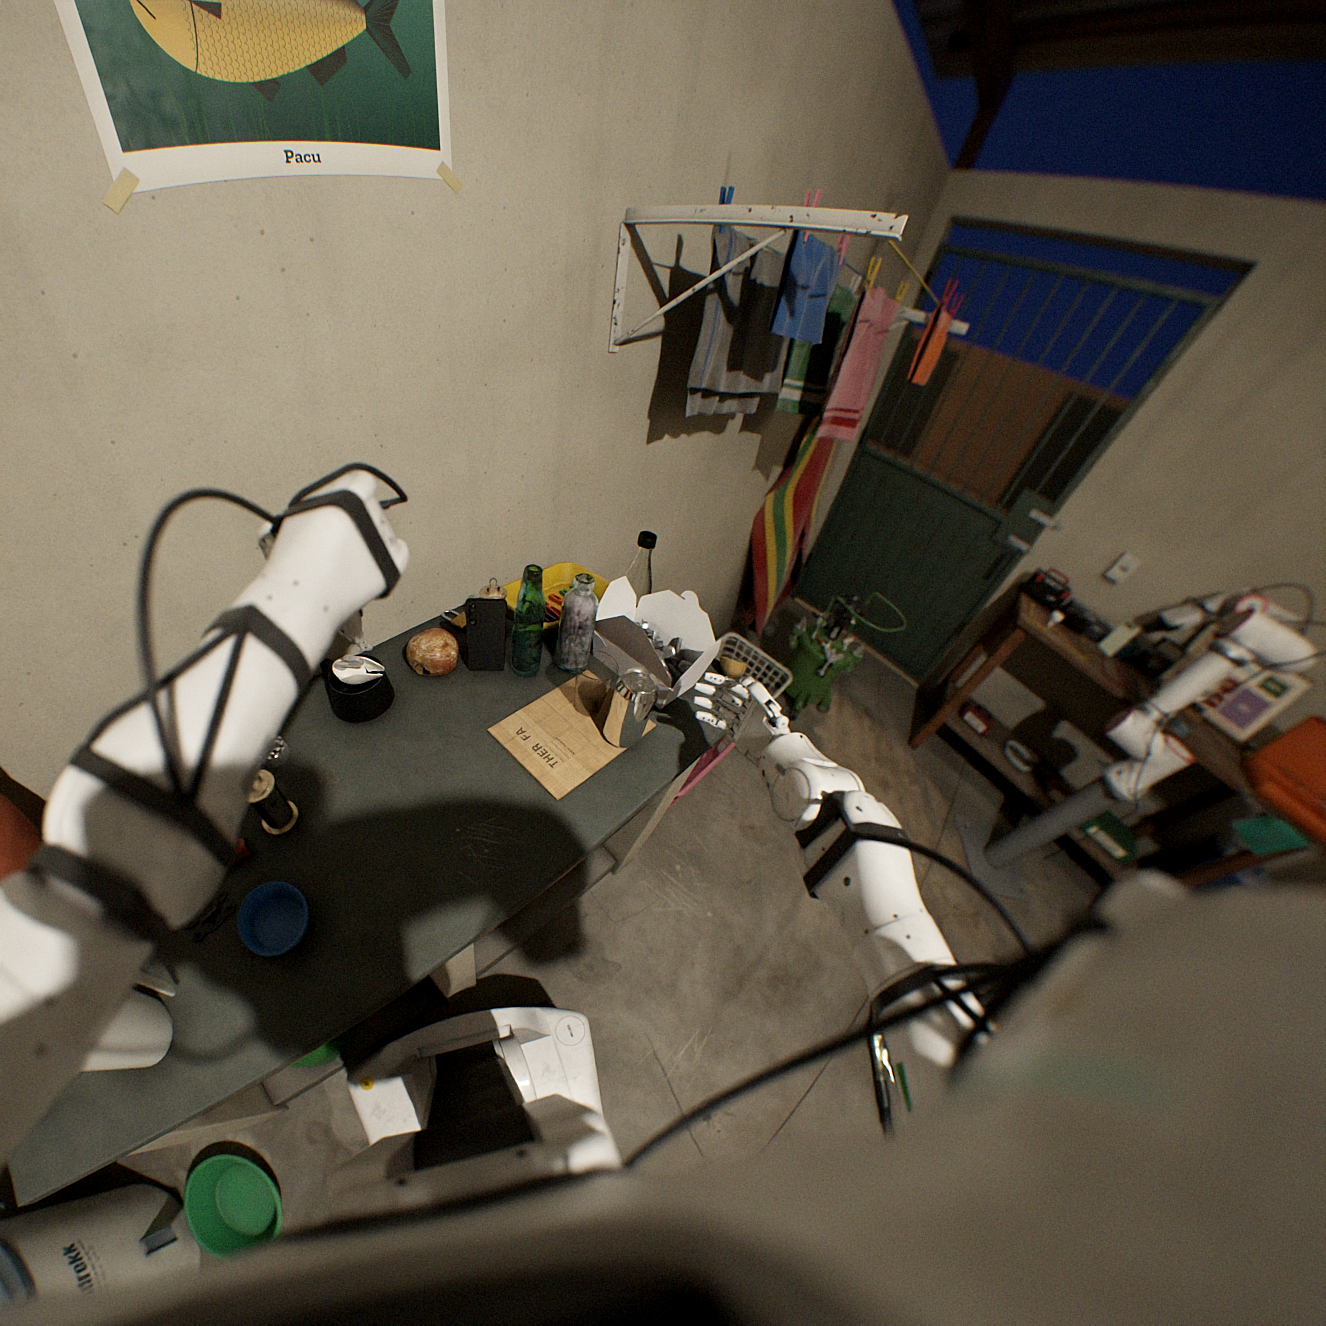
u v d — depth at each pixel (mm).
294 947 540
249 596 284
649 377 768
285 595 288
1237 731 604
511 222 418
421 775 692
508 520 858
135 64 143
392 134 277
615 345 662
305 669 301
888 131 459
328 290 394
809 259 393
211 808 224
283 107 218
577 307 573
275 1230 771
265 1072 447
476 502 782
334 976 519
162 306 311
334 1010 493
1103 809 822
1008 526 1165
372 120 258
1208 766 592
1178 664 734
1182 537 636
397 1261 81
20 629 438
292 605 289
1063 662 1170
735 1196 56
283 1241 101
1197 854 761
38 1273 394
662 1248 60
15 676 467
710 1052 1087
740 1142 918
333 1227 107
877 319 603
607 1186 97
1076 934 66
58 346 277
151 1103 411
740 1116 962
